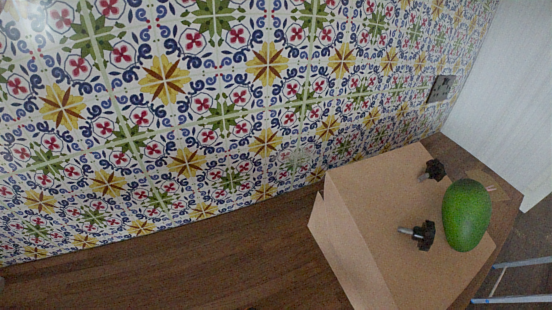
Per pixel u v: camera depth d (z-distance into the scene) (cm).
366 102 35.2
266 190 39.1
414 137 55.6
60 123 16.7
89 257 28.2
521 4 28.3
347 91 31.5
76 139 18.6
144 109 20.6
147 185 27.1
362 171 27.1
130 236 32.1
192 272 29.0
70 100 16.1
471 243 17.1
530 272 82.8
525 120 35.6
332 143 38.5
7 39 10.0
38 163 17.5
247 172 33.8
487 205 16.7
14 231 20.2
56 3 10.7
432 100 45.6
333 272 29.3
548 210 120.8
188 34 17.9
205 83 21.9
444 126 62.3
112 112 19.1
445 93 47.6
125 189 25.8
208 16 17.5
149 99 20.2
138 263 29.0
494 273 89.5
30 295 20.5
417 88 39.9
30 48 11.5
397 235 21.2
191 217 35.4
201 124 25.0
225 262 30.7
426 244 18.1
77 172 20.9
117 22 14.3
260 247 33.1
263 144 31.4
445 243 20.4
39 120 15.3
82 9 12.1
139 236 34.2
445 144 57.7
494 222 32.7
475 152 52.4
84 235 27.3
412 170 28.1
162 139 23.9
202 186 31.7
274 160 34.7
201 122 24.8
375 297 19.3
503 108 40.9
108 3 12.9
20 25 10.1
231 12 18.1
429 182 26.8
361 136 41.4
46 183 19.4
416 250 20.0
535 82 31.1
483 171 46.8
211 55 20.2
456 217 18.9
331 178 26.0
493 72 41.0
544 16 24.9
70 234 25.8
